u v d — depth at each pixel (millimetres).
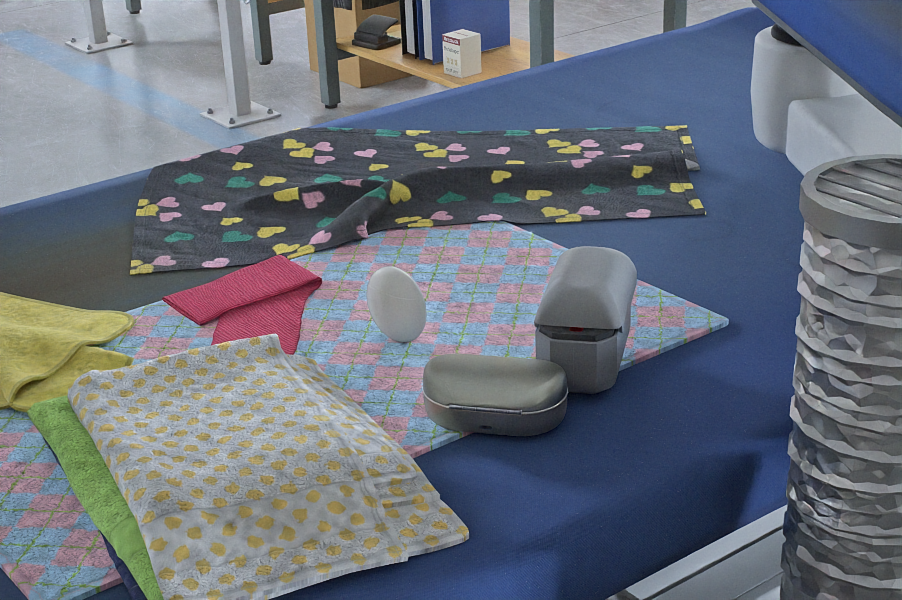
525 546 874
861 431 848
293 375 1011
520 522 900
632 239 1301
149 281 1260
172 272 1275
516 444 995
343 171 1479
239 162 1496
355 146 1537
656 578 1115
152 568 845
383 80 4844
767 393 1035
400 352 1115
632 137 1538
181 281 1258
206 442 927
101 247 1330
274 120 4541
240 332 1147
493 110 1631
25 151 4366
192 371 1012
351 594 843
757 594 1112
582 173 1432
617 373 1038
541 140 1541
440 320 1161
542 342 1029
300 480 892
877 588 884
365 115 1613
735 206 1361
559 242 1302
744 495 967
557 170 1433
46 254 1320
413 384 1068
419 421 1020
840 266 819
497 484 949
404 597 834
